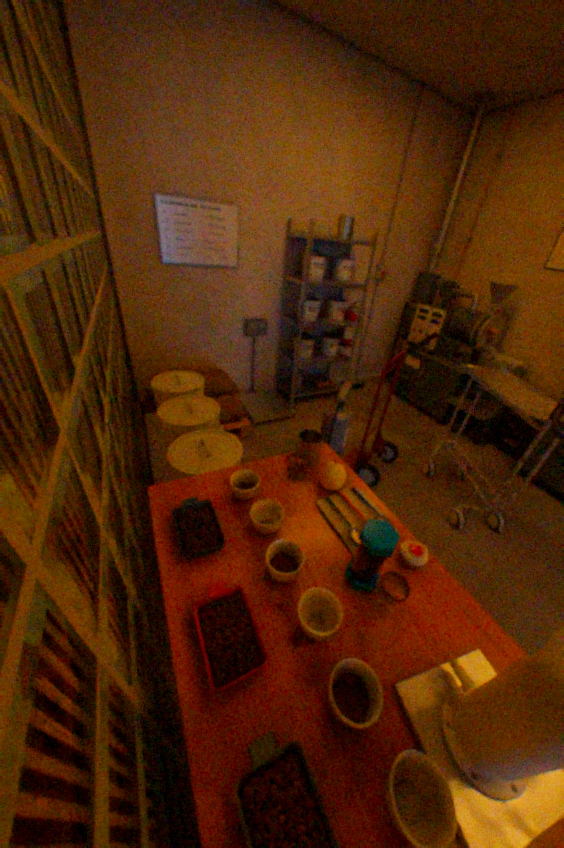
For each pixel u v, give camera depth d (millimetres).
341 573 650
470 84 2297
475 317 2755
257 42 1812
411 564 656
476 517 2032
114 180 1859
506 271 2790
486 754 365
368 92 2241
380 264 3161
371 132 2410
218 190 2149
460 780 384
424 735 421
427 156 2746
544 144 2351
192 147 1949
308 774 376
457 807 363
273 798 354
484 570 1676
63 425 388
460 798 370
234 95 1901
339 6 1712
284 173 2286
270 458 970
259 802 352
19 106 432
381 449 2419
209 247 2313
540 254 2526
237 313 2726
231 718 428
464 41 1854
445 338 3044
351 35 1941
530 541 1892
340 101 2191
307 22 1865
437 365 3018
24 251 351
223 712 433
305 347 2928
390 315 3626
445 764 396
